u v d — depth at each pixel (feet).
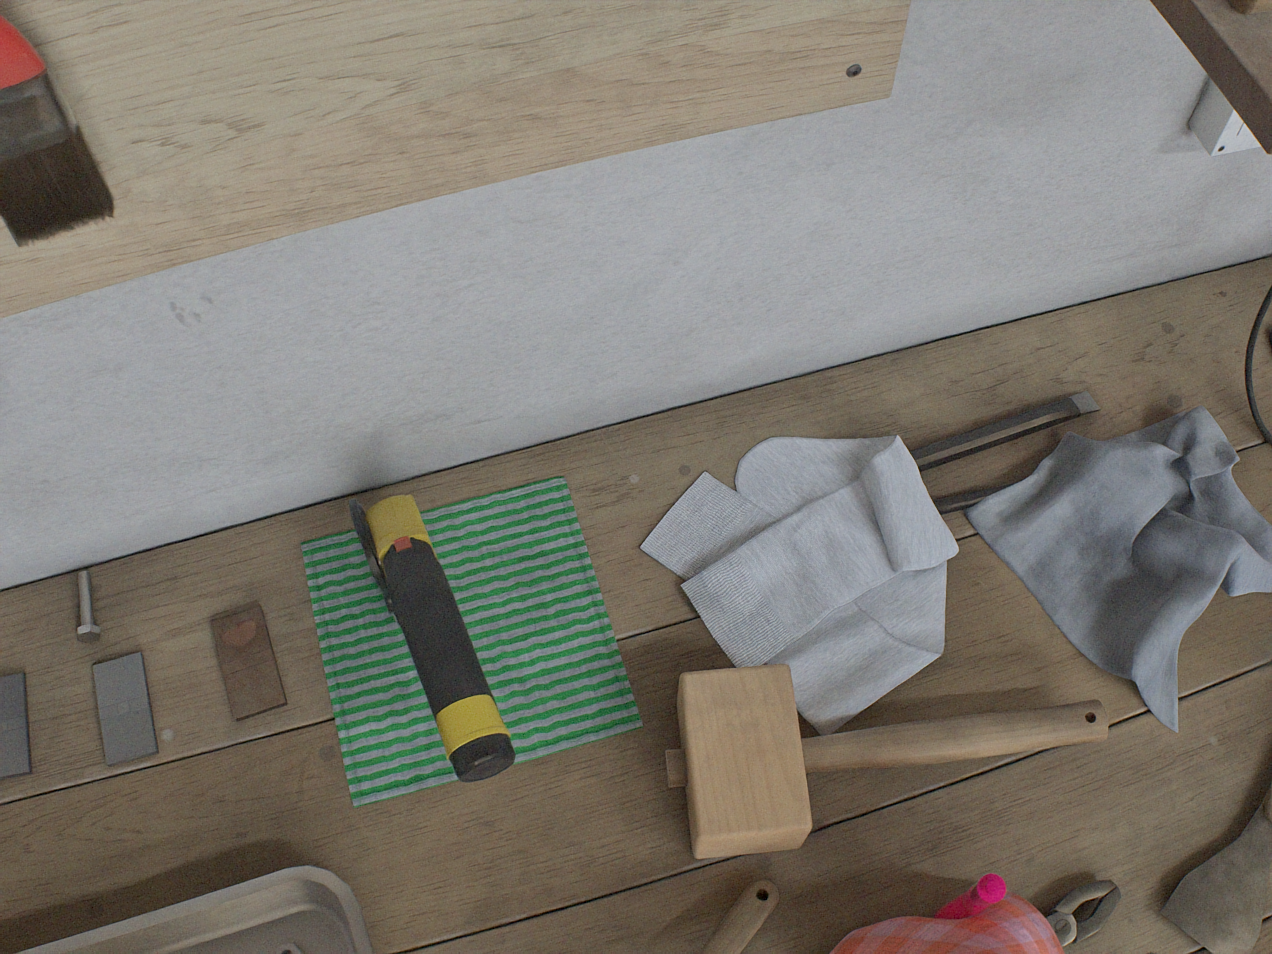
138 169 1.943
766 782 2.565
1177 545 2.907
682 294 2.837
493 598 2.992
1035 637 2.925
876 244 2.886
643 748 2.812
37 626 2.963
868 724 2.830
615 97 2.146
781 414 3.234
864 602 2.969
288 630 2.958
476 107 2.069
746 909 2.578
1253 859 2.610
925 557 2.979
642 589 3.002
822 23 2.124
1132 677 2.775
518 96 2.076
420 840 2.712
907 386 3.273
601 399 3.123
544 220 2.477
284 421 2.795
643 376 3.089
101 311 2.293
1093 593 2.972
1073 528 3.018
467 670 2.459
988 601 2.973
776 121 2.417
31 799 2.748
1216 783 2.732
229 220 2.114
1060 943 2.528
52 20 1.640
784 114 2.308
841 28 2.147
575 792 2.764
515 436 3.153
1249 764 2.751
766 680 2.674
